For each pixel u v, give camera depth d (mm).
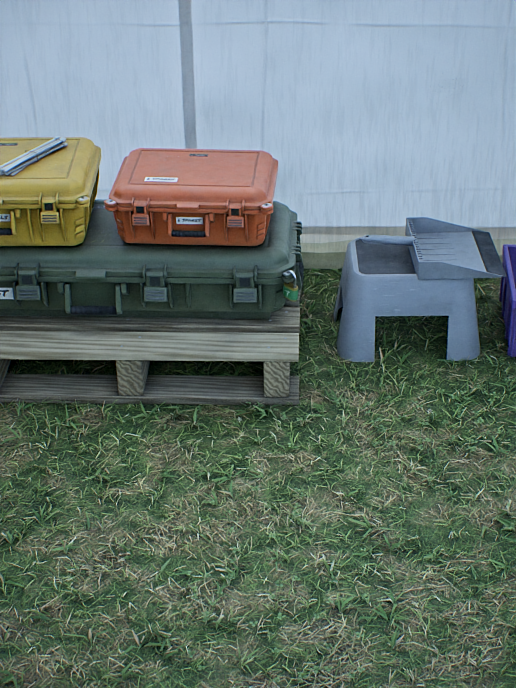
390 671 2457
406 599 2641
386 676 2466
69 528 2837
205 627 2582
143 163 3252
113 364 3371
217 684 2455
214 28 3496
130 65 3555
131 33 3511
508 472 2988
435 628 2571
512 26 3463
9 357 3183
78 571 2725
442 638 2548
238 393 3233
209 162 3251
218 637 2558
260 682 2458
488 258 3367
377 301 3324
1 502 2920
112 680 2467
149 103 3607
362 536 2806
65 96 3606
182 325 3268
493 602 2631
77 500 2923
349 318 3358
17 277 3182
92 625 2591
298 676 2449
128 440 3107
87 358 3176
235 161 3254
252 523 2848
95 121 3639
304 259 3820
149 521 2858
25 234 3176
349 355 3387
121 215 3162
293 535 2812
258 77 3559
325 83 3560
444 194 3710
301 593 2660
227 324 3269
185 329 3271
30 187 3115
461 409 3188
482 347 3438
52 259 3192
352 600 2641
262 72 3552
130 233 3185
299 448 3060
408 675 2451
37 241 3187
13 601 2651
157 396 3226
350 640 2547
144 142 3665
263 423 3162
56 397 3236
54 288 3231
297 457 3046
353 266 3352
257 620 2596
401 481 2965
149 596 2658
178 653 2524
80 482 2977
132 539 2808
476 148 3638
